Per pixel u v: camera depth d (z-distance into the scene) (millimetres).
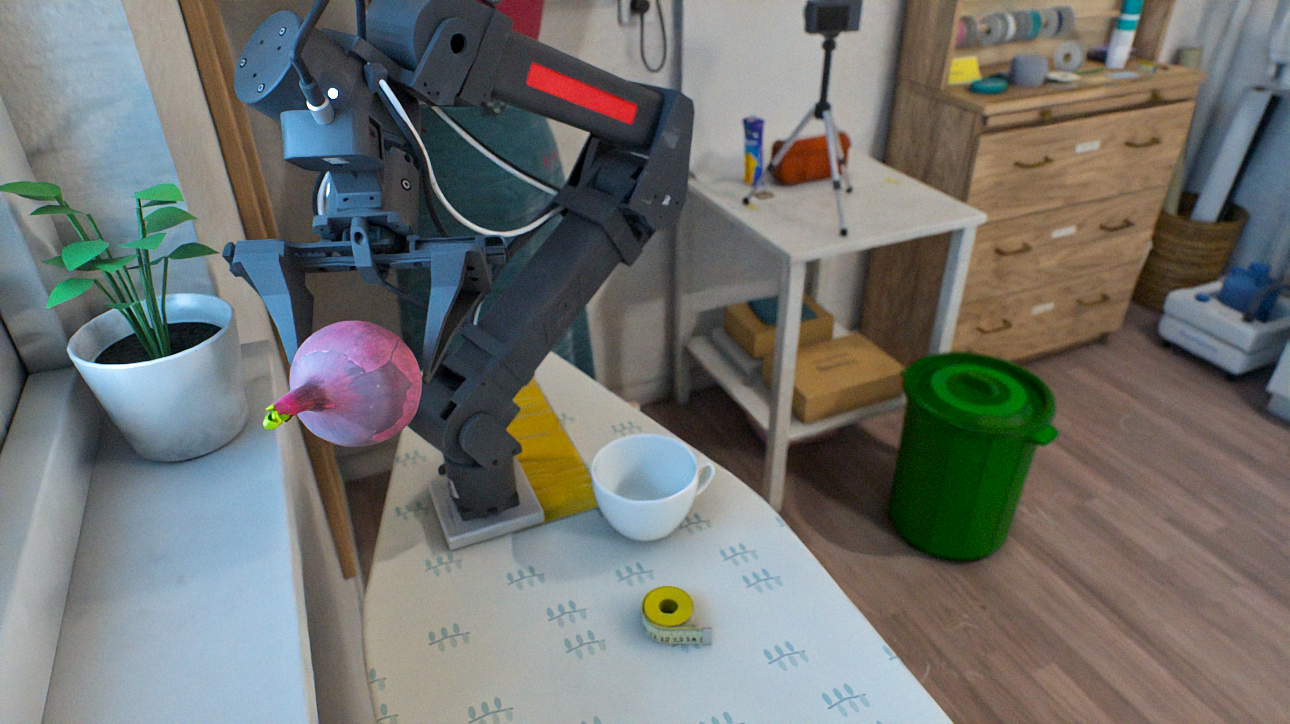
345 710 905
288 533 498
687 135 730
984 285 2335
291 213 1811
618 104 680
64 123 566
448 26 531
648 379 2459
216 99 999
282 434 598
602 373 2377
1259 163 2830
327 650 867
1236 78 2837
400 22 531
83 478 524
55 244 581
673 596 663
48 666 410
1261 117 2722
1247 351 2478
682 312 2309
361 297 1970
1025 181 2199
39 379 551
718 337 2332
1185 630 1762
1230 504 2096
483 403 683
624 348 2366
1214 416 2417
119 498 525
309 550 934
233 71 1351
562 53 622
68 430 518
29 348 551
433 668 628
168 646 427
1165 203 2880
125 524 505
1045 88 2153
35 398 532
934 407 1794
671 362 2464
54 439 496
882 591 1858
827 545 1980
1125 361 2674
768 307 2280
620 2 1880
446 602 683
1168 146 2372
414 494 797
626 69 1967
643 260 2248
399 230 522
